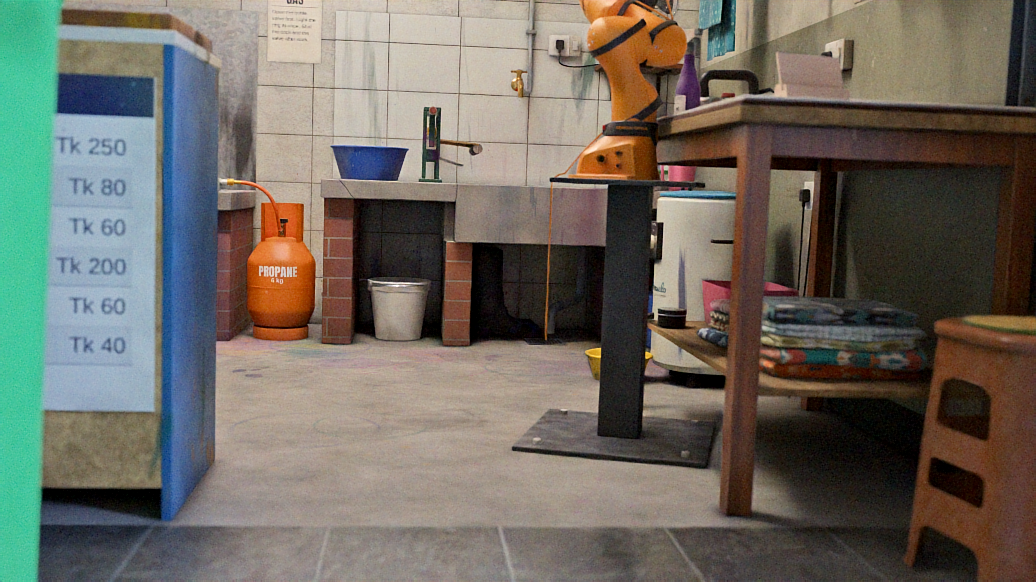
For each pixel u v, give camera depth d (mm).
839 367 2151
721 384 3441
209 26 4382
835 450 2597
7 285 1147
